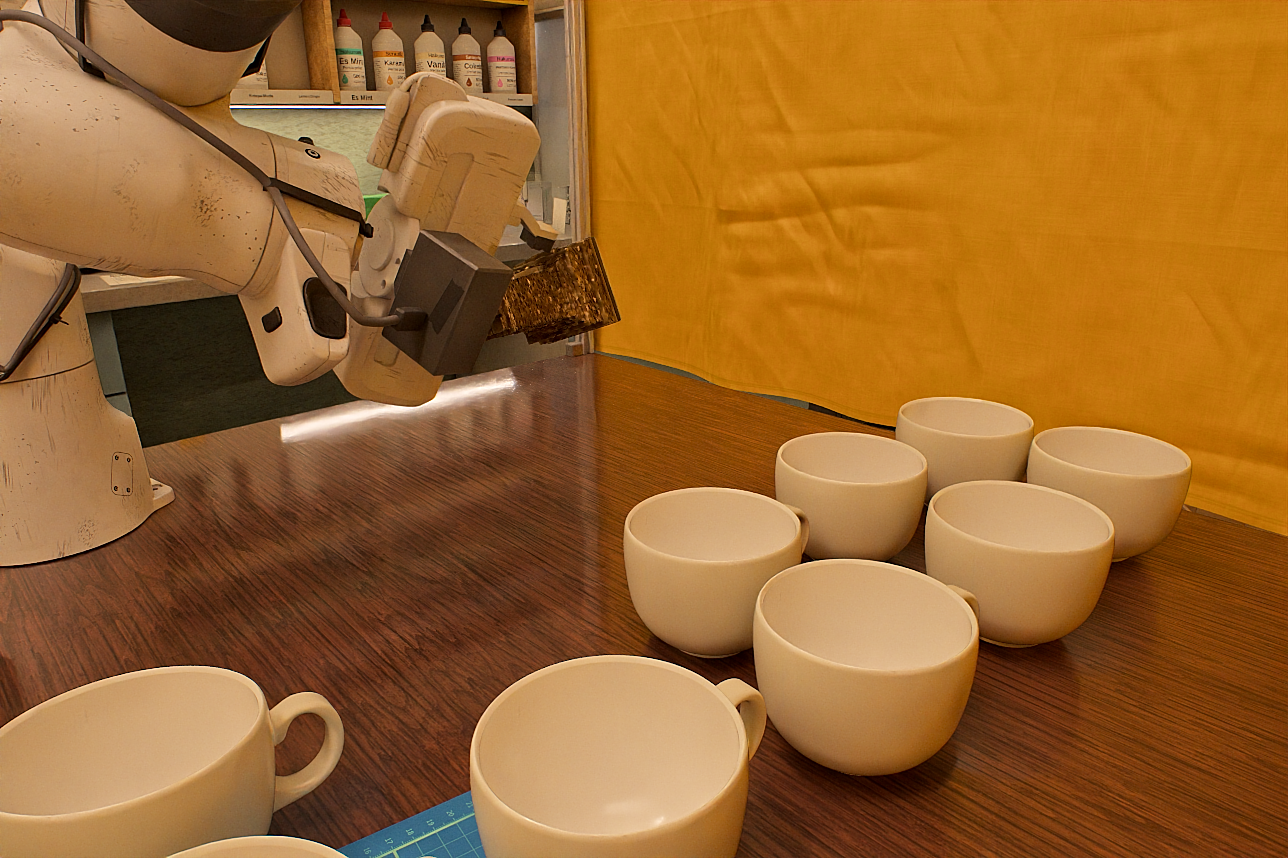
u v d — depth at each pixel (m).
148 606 0.588
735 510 0.573
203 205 0.402
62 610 0.583
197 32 0.375
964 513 0.582
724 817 0.303
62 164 0.360
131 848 0.294
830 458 0.681
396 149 0.476
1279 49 0.611
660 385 1.098
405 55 2.172
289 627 0.561
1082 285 0.749
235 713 0.387
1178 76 0.664
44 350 0.631
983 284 0.811
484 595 0.599
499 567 0.638
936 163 0.830
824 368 0.990
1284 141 0.621
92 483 0.673
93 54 0.381
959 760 0.434
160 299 1.392
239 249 0.421
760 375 1.051
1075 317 0.760
